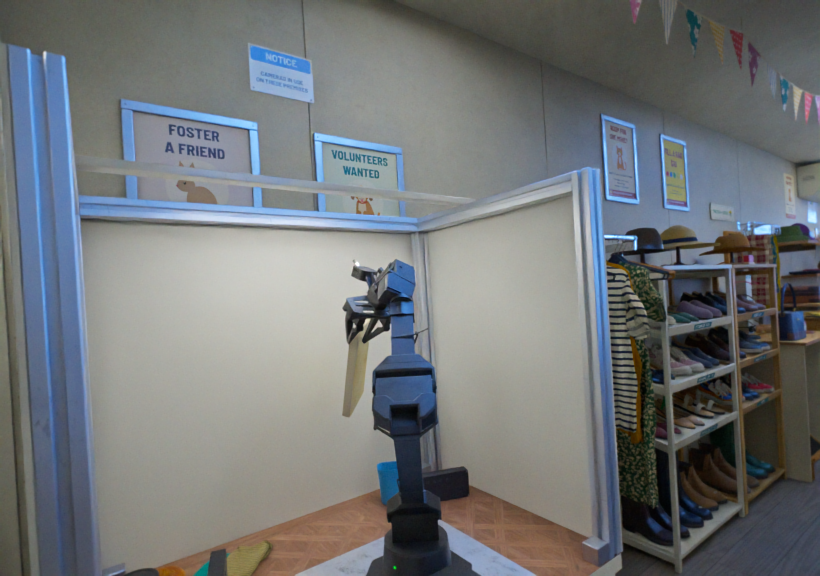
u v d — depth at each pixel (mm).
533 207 1069
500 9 1733
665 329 2000
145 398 977
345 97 1512
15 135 391
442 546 822
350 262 1283
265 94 1353
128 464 955
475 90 1872
